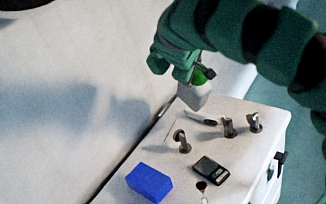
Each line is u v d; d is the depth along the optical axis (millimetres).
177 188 1103
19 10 713
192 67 848
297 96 412
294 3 2386
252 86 2122
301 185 1535
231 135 1148
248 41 389
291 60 358
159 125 1329
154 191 1067
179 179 1124
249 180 1014
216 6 412
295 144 1703
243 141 1121
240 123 1178
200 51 870
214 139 1177
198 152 1167
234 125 1183
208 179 1067
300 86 380
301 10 2504
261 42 376
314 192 1479
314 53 351
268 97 2004
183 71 863
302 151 1655
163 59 902
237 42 395
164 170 1173
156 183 1084
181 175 1131
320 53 347
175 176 1138
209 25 412
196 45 506
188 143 1200
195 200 1047
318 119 434
